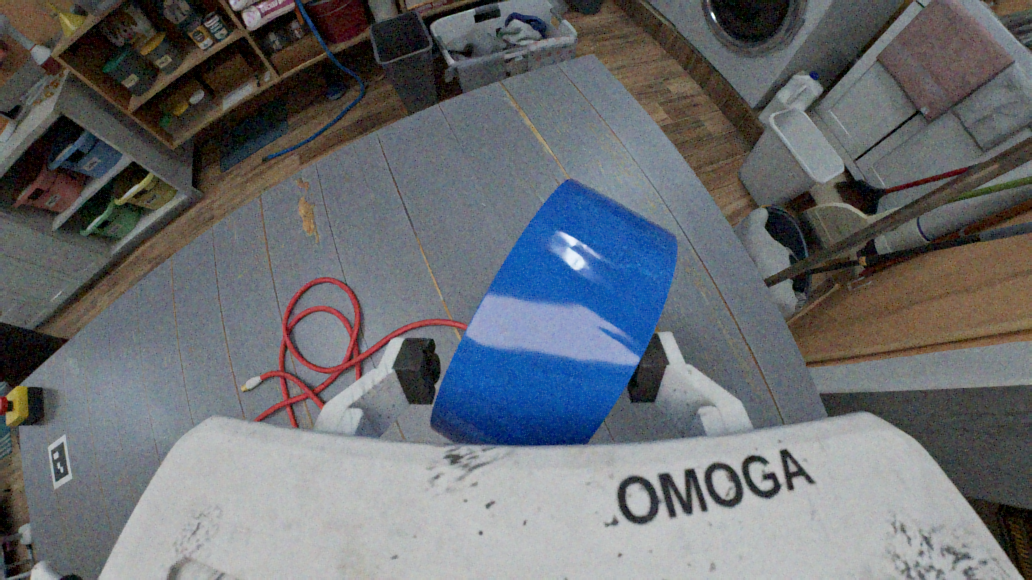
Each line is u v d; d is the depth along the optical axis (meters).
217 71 1.213
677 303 0.397
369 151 0.468
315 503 0.058
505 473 0.064
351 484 0.062
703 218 0.423
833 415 0.541
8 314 1.104
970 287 0.433
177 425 0.378
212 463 0.064
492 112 0.475
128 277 1.463
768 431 0.063
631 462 0.063
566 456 0.066
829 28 0.880
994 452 0.230
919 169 0.901
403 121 0.479
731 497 0.053
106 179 1.046
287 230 0.443
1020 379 0.197
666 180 0.438
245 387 0.380
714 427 0.074
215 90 1.291
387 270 0.420
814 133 1.085
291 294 0.418
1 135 0.624
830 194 1.261
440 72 1.659
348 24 1.235
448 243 0.425
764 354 0.376
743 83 1.325
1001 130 0.545
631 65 1.638
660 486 0.057
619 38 1.702
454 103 0.483
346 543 0.052
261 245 0.439
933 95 0.705
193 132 1.260
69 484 0.350
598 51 1.670
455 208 0.437
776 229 1.193
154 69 1.016
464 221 0.432
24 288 1.087
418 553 0.051
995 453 0.229
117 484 0.353
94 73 0.778
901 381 0.384
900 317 0.579
